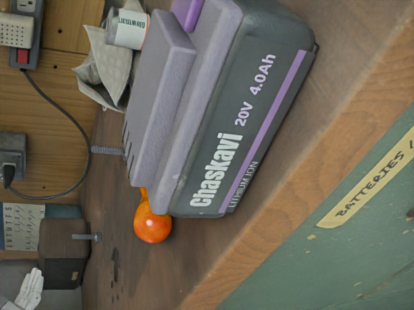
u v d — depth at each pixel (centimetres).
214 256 22.1
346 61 13.3
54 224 71.4
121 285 45.0
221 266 22.0
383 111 14.0
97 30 41.3
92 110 79.0
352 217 23.5
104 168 63.0
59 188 96.3
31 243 113.9
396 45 11.5
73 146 85.9
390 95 13.3
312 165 15.8
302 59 14.4
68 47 66.2
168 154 16.8
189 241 25.9
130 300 40.4
